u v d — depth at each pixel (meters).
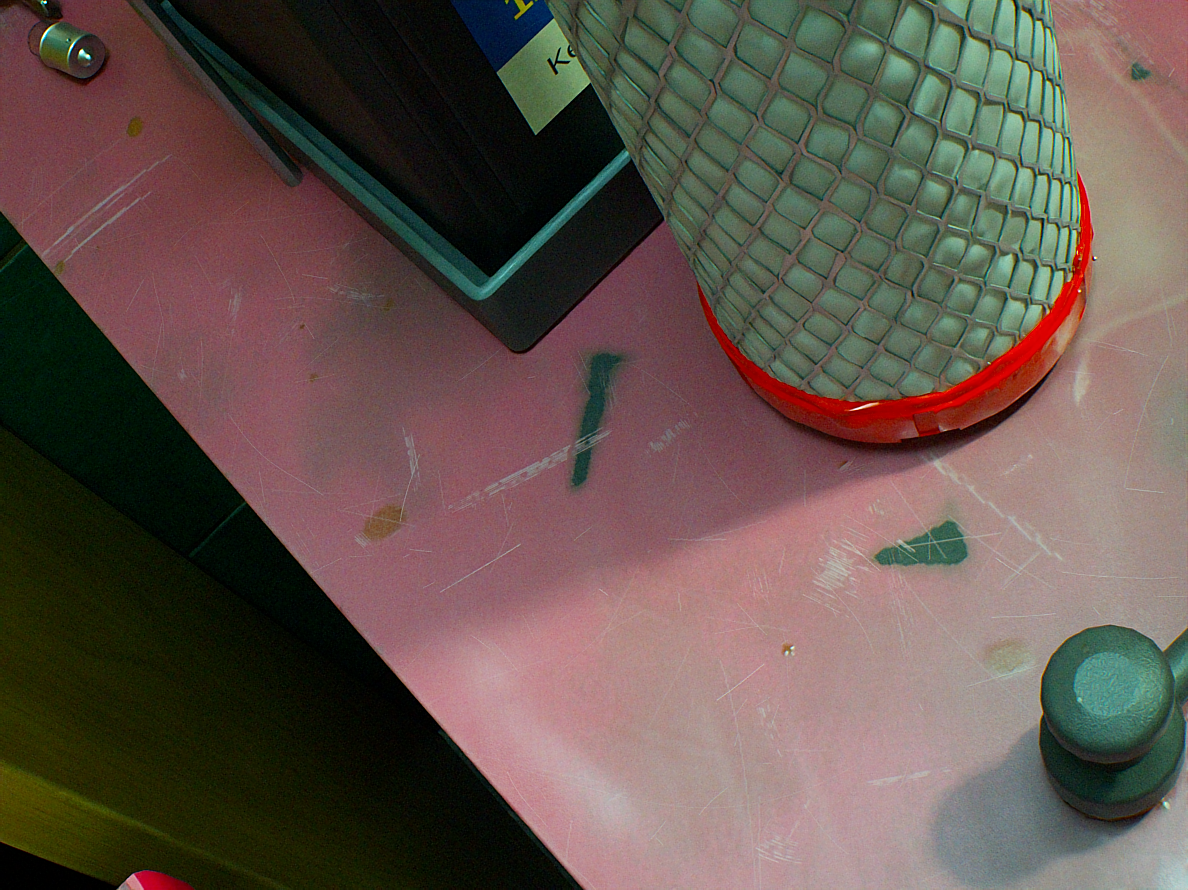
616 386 0.415
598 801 0.368
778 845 0.345
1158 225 0.367
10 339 0.850
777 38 0.253
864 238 0.300
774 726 0.358
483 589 0.406
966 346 0.336
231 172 0.508
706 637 0.374
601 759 0.372
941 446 0.369
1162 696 0.274
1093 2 0.401
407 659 0.406
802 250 0.308
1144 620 0.330
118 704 0.607
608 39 0.272
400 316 0.454
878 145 0.276
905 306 0.319
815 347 0.341
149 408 0.937
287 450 0.451
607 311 0.426
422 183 0.393
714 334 0.384
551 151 0.405
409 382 0.443
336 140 0.462
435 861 0.863
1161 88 0.382
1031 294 0.332
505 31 0.371
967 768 0.334
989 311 0.328
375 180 0.464
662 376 0.410
